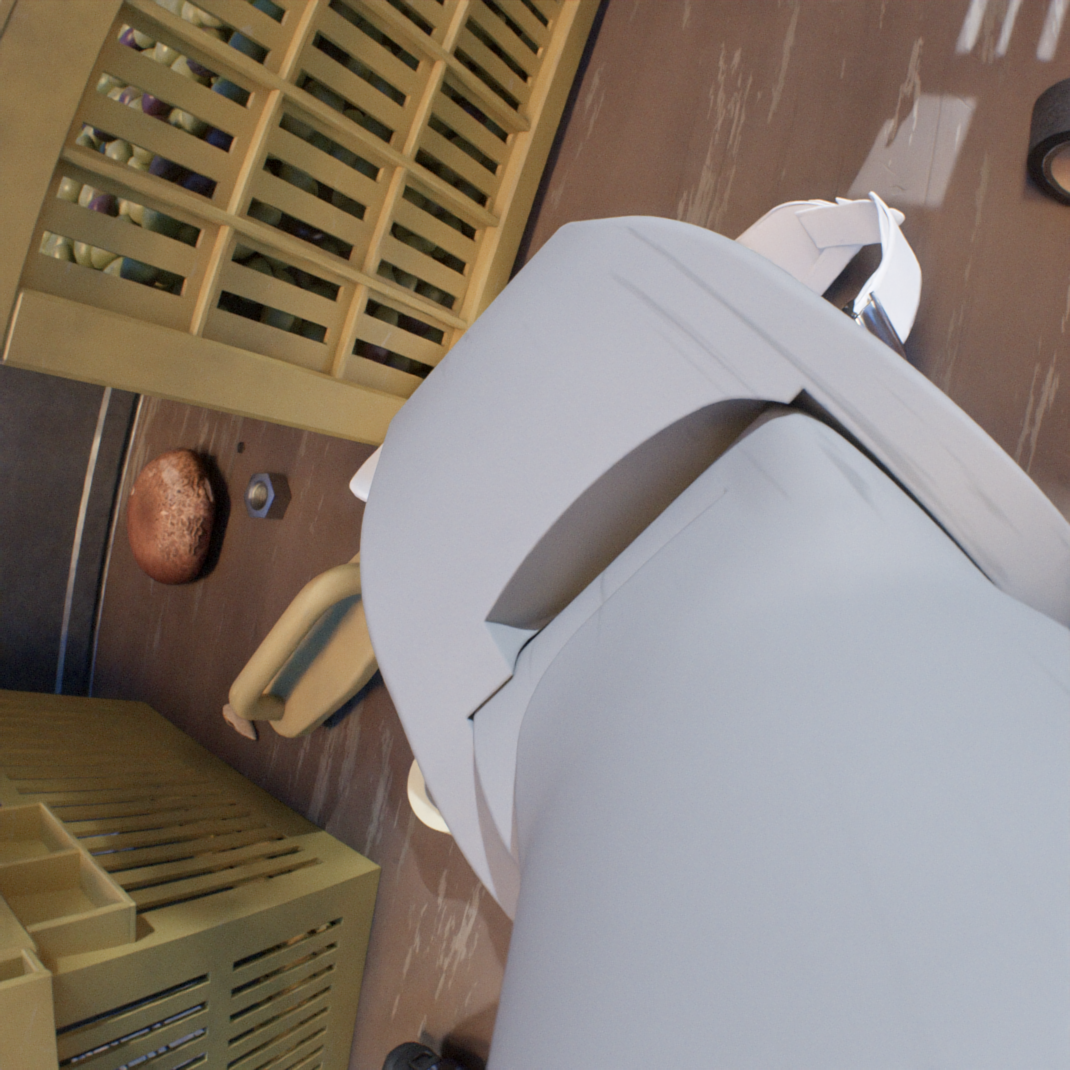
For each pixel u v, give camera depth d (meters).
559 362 0.109
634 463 0.097
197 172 0.247
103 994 0.251
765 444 0.082
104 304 0.234
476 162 0.365
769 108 0.342
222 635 0.532
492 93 0.346
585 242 0.123
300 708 0.428
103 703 0.546
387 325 0.354
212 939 0.310
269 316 0.310
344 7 0.277
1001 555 0.070
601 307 0.107
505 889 0.091
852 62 0.320
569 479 0.100
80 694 0.640
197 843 0.386
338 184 0.302
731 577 0.065
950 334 0.296
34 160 0.188
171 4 0.267
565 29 0.373
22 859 0.268
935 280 0.299
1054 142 0.226
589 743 0.061
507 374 0.118
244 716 0.407
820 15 0.328
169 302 0.256
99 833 0.355
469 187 0.382
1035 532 0.068
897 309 0.187
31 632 0.587
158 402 0.605
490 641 0.100
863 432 0.077
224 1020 0.325
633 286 0.104
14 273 0.196
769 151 0.342
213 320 0.275
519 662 0.100
